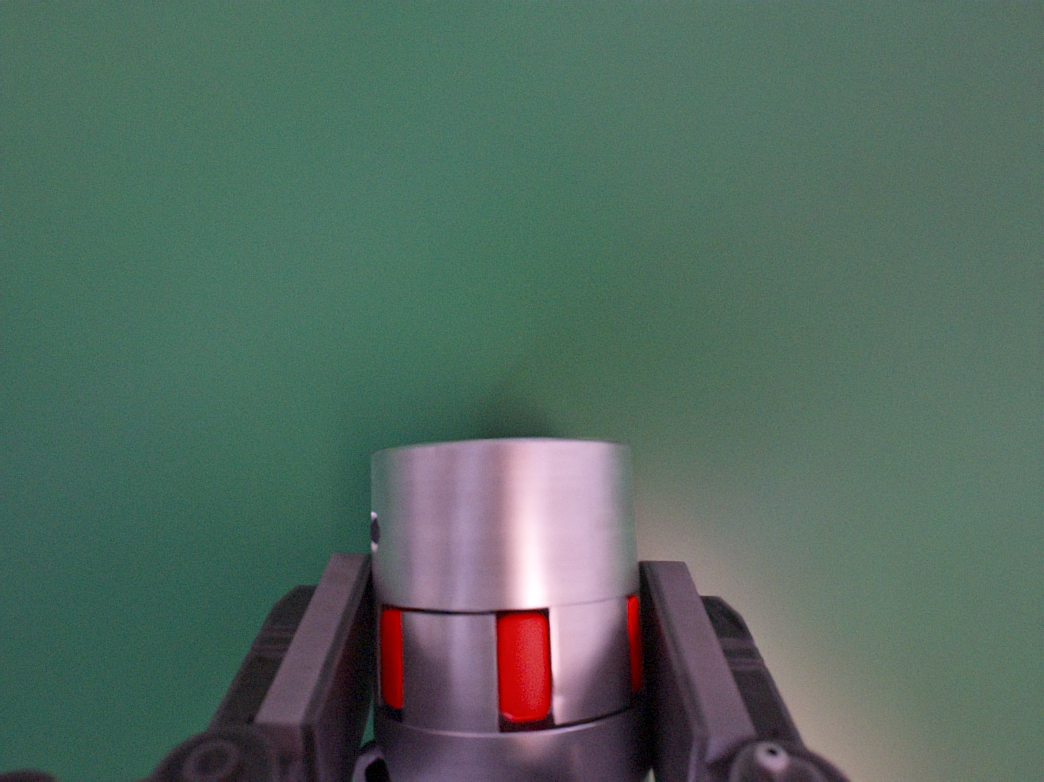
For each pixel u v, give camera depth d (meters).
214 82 0.136
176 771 0.068
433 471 0.090
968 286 0.141
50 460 0.122
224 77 0.136
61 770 0.115
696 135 0.142
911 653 0.129
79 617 0.119
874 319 0.139
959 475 0.135
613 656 0.090
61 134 0.132
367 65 0.139
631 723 0.091
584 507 0.091
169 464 0.124
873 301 0.139
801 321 0.137
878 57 0.148
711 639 0.090
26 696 0.116
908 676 0.128
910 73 0.148
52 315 0.126
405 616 0.091
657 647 0.095
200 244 0.130
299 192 0.133
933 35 0.150
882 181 0.144
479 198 0.136
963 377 0.138
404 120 0.137
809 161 0.143
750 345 0.136
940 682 0.128
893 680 0.128
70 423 0.124
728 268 0.138
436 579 0.088
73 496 0.122
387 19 0.141
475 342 0.132
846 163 0.144
